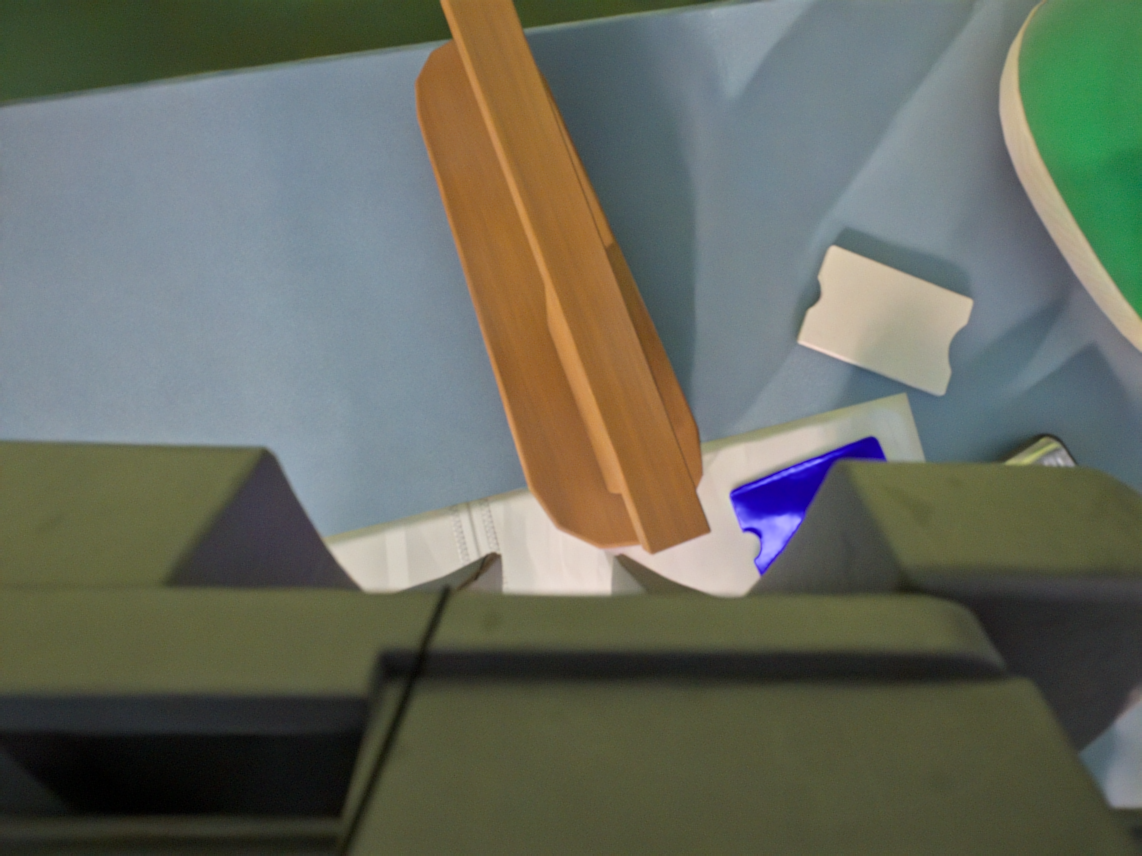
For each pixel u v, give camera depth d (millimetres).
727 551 328
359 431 324
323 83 339
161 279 324
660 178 345
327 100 338
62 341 319
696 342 338
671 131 348
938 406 343
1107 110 293
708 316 340
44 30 446
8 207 323
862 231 350
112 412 317
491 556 135
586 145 344
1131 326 323
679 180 346
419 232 335
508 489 326
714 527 328
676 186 345
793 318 343
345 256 331
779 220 347
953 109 359
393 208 335
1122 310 321
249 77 336
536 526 323
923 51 361
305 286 328
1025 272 353
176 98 333
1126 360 352
